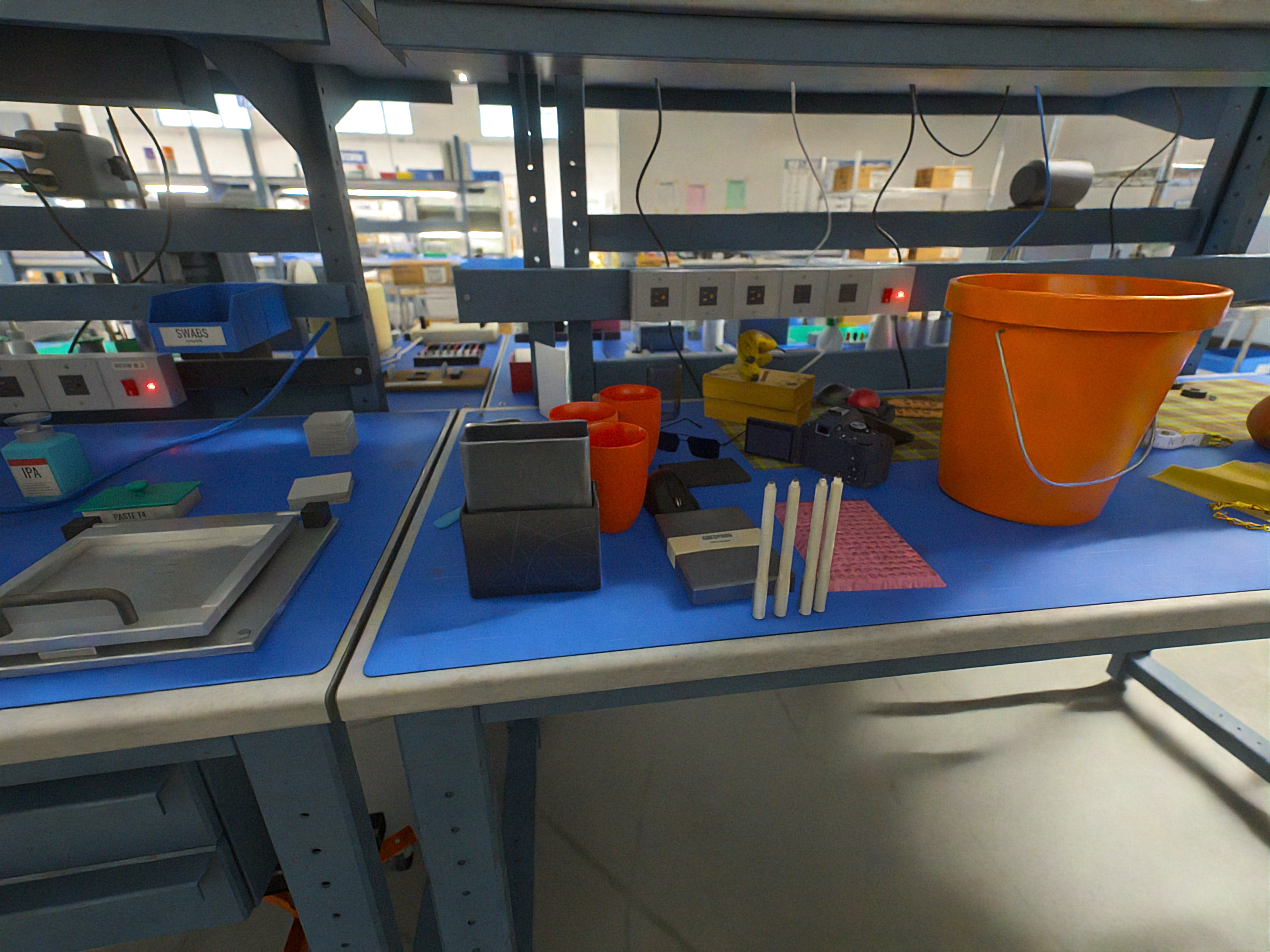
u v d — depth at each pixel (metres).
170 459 0.909
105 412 1.125
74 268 4.559
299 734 0.519
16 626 0.496
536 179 1.017
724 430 1.032
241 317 0.859
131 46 0.772
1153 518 0.735
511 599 0.578
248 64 0.759
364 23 0.714
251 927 1.139
